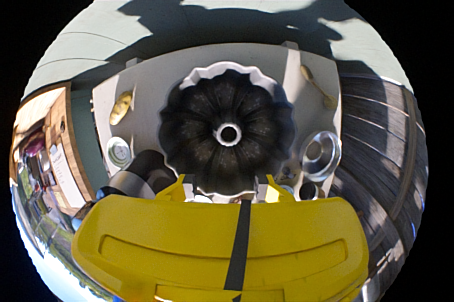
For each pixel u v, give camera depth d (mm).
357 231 51
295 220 72
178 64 267
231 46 248
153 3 87
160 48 350
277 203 86
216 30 288
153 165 305
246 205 84
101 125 320
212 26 259
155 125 332
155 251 60
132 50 281
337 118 313
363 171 582
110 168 383
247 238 58
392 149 279
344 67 393
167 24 201
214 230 71
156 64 262
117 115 283
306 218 72
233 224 74
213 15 194
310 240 58
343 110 694
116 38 164
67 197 375
